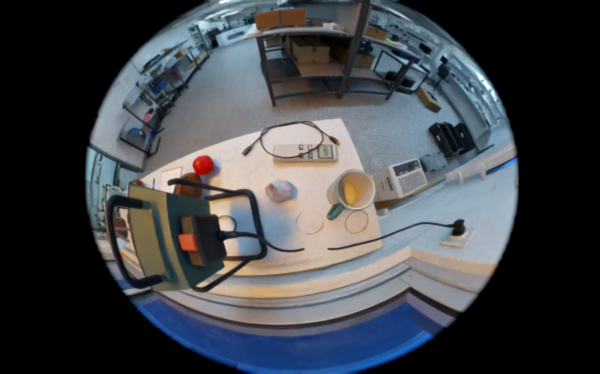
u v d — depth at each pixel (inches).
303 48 34.73
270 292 8.33
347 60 33.50
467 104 45.15
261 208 12.21
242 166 13.22
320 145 13.00
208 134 53.12
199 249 3.58
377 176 34.45
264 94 58.81
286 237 11.56
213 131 53.44
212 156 13.56
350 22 15.17
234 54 82.18
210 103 59.12
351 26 16.76
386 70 72.23
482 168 10.00
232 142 13.95
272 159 12.82
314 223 11.89
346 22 16.34
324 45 34.65
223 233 5.21
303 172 13.05
